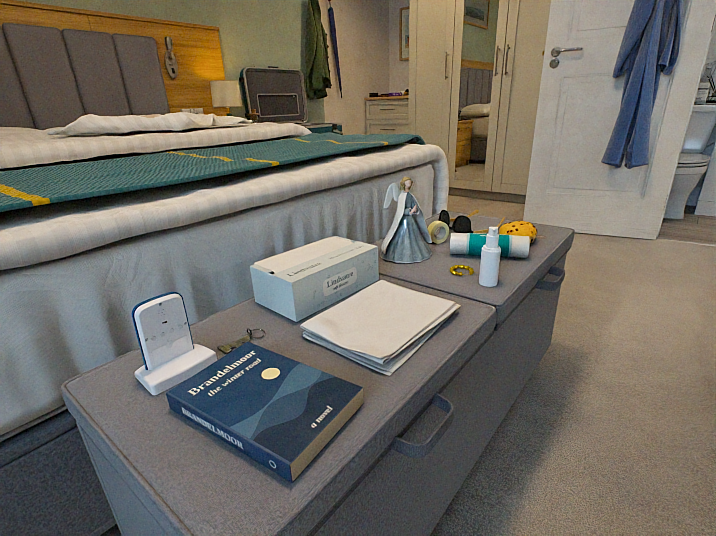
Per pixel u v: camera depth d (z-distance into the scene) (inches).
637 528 30.76
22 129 66.92
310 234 39.28
